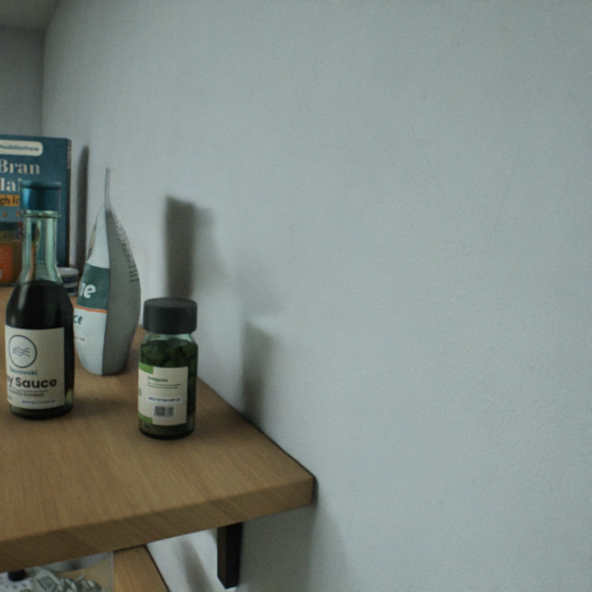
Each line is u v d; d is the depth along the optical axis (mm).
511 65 231
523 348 232
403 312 298
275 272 420
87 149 1081
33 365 410
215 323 524
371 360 323
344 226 342
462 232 260
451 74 261
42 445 382
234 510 345
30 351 408
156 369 397
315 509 380
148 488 341
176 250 616
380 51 306
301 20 377
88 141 1072
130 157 785
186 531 330
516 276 234
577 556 209
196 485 350
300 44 379
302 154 382
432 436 281
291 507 368
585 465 207
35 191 397
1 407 439
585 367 207
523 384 232
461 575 264
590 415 205
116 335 547
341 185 343
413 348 292
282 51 401
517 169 231
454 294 266
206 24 528
